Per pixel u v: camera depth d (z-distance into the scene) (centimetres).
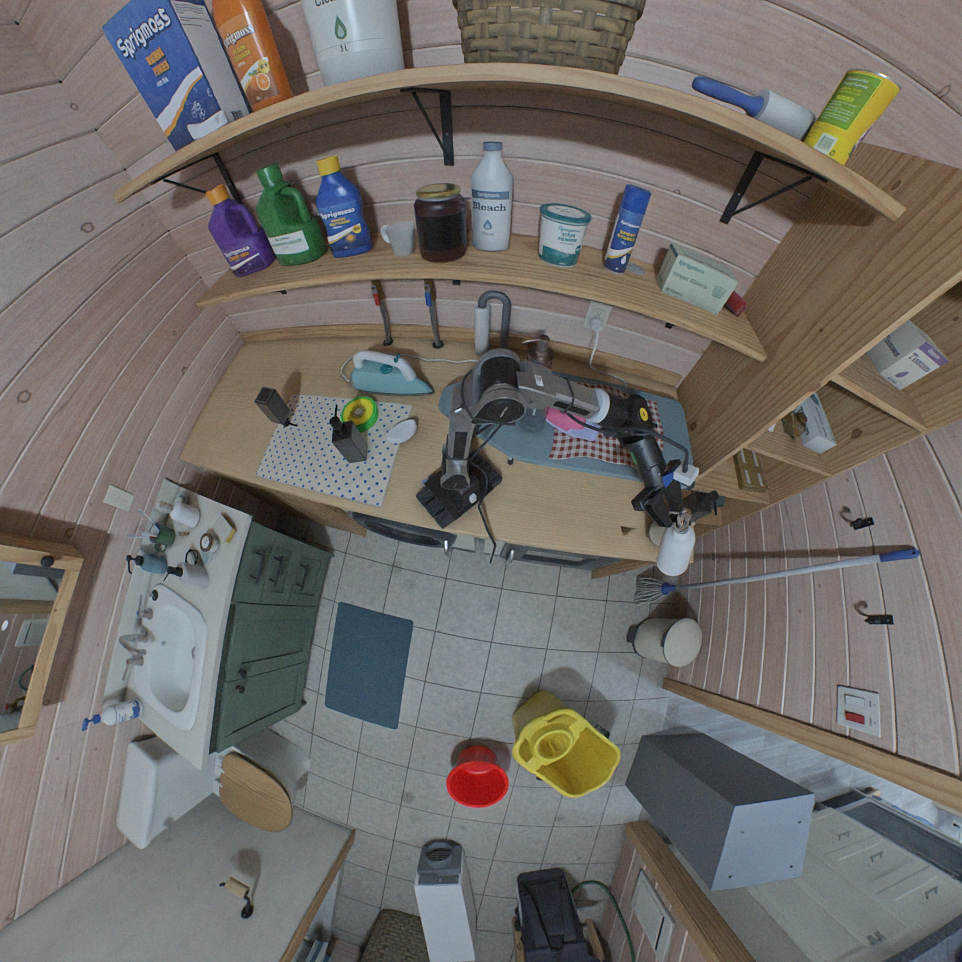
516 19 13.0
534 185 49.0
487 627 148.9
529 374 39.9
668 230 49.3
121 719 42.8
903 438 33.1
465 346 103.2
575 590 155.7
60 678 33.5
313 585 138.9
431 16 18.1
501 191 42.9
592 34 13.2
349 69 19.6
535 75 17.9
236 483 119.6
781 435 61.8
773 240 38.3
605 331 87.4
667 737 110.5
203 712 56.0
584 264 56.1
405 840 90.4
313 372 100.9
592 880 74.4
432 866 73.4
